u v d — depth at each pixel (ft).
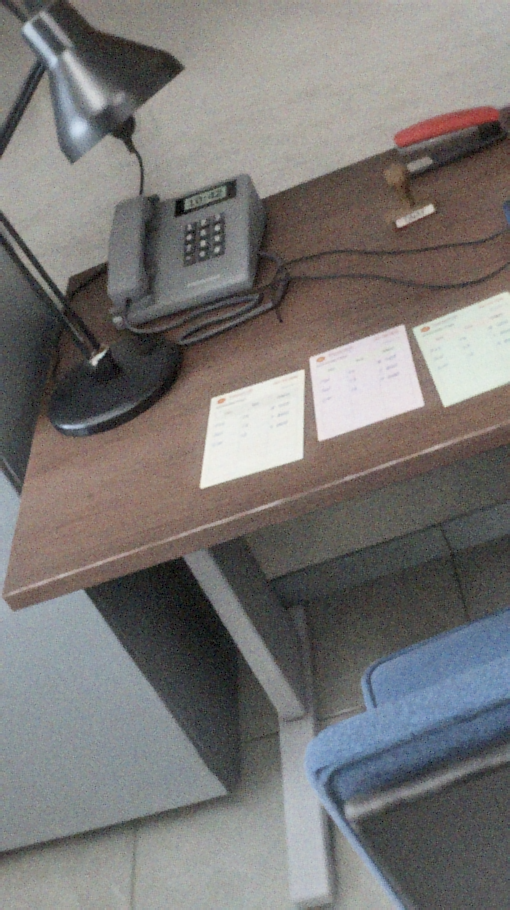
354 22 4.746
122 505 3.715
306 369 3.897
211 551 5.175
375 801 1.934
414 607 6.306
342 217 4.696
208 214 4.797
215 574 5.230
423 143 4.659
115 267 4.663
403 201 4.371
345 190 4.892
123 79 3.065
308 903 5.002
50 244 5.341
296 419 3.681
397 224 4.384
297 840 5.246
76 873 5.774
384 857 2.022
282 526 6.400
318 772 2.012
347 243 4.496
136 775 5.478
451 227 4.261
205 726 5.587
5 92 4.887
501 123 4.810
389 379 3.642
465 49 4.823
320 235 4.647
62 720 5.225
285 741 5.758
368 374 3.713
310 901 4.992
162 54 3.154
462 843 2.038
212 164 5.128
